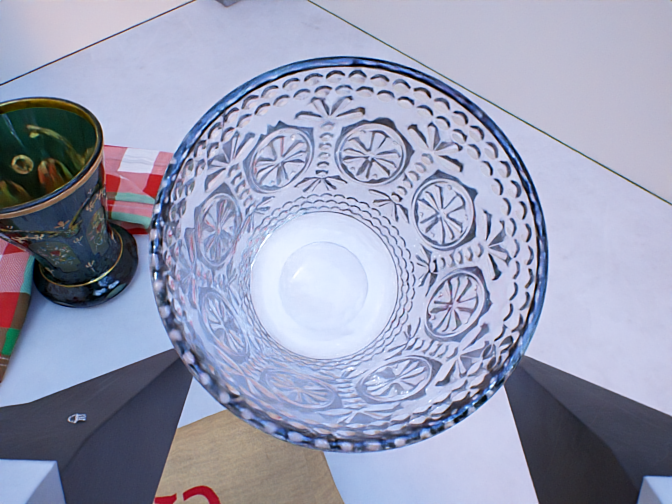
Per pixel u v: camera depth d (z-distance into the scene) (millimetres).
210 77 514
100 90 498
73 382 328
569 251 398
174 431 116
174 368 116
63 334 347
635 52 382
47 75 509
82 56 529
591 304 371
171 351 124
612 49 392
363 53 543
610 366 343
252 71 521
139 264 382
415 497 294
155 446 105
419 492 295
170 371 113
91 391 96
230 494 262
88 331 349
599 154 450
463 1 459
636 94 398
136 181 427
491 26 453
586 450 83
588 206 425
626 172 441
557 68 432
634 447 76
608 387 335
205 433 271
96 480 80
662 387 335
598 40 396
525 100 472
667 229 413
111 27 545
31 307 359
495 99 495
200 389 327
